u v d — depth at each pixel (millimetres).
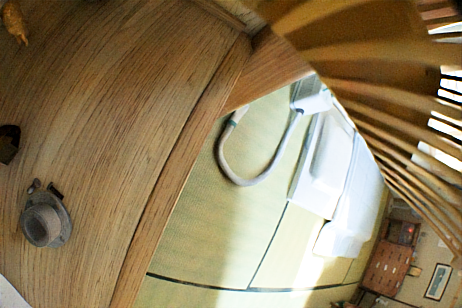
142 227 168
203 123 200
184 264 936
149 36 173
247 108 1108
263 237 1177
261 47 220
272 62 238
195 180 985
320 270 1505
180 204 945
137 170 170
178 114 189
